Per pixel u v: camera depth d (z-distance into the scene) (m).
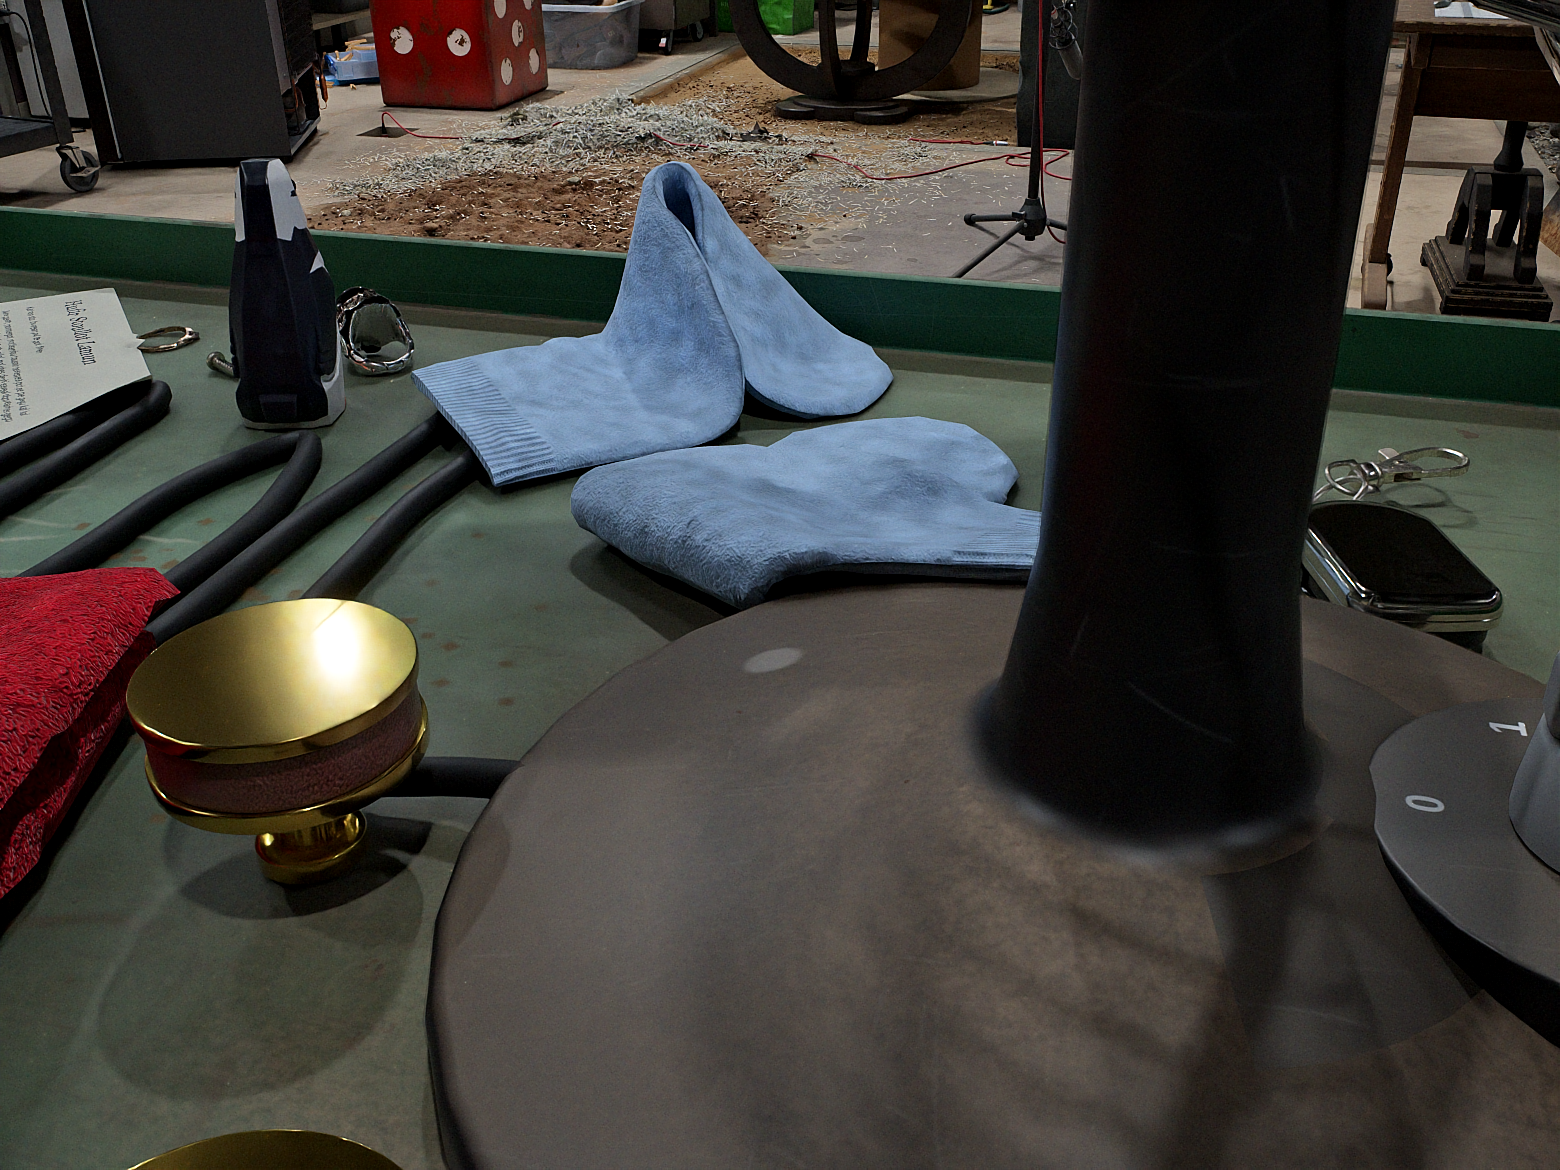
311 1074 0.208
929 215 3.849
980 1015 0.176
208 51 4.286
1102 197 0.164
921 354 0.467
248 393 0.411
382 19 5.122
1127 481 0.174
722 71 6.089
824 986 0.184
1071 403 0.178
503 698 0.294
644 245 0.425
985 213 3.859
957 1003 0.177
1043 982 0.177
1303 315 0.163
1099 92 0.161
